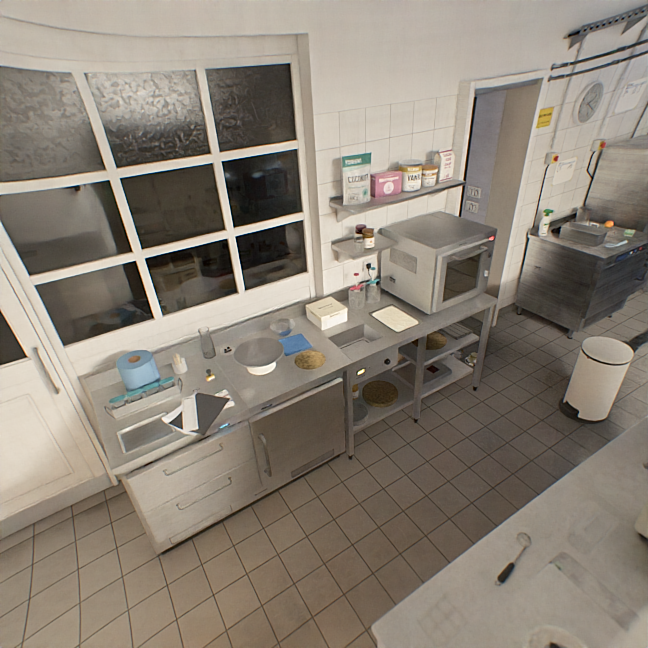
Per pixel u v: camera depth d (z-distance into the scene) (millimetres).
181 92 2252
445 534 2626
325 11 2319
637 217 4150
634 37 3751
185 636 2255
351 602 2334
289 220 2893
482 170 3965
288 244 3222
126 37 2032
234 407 2350
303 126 2660
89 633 2321
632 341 4157
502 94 3571
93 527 2794
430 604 1484
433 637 1407
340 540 2626
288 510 2814
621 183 4167
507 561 1592
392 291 3270
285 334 2853
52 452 2706
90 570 2570
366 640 2189
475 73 3033
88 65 2002
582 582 1518
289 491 2933
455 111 3086
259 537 2670
